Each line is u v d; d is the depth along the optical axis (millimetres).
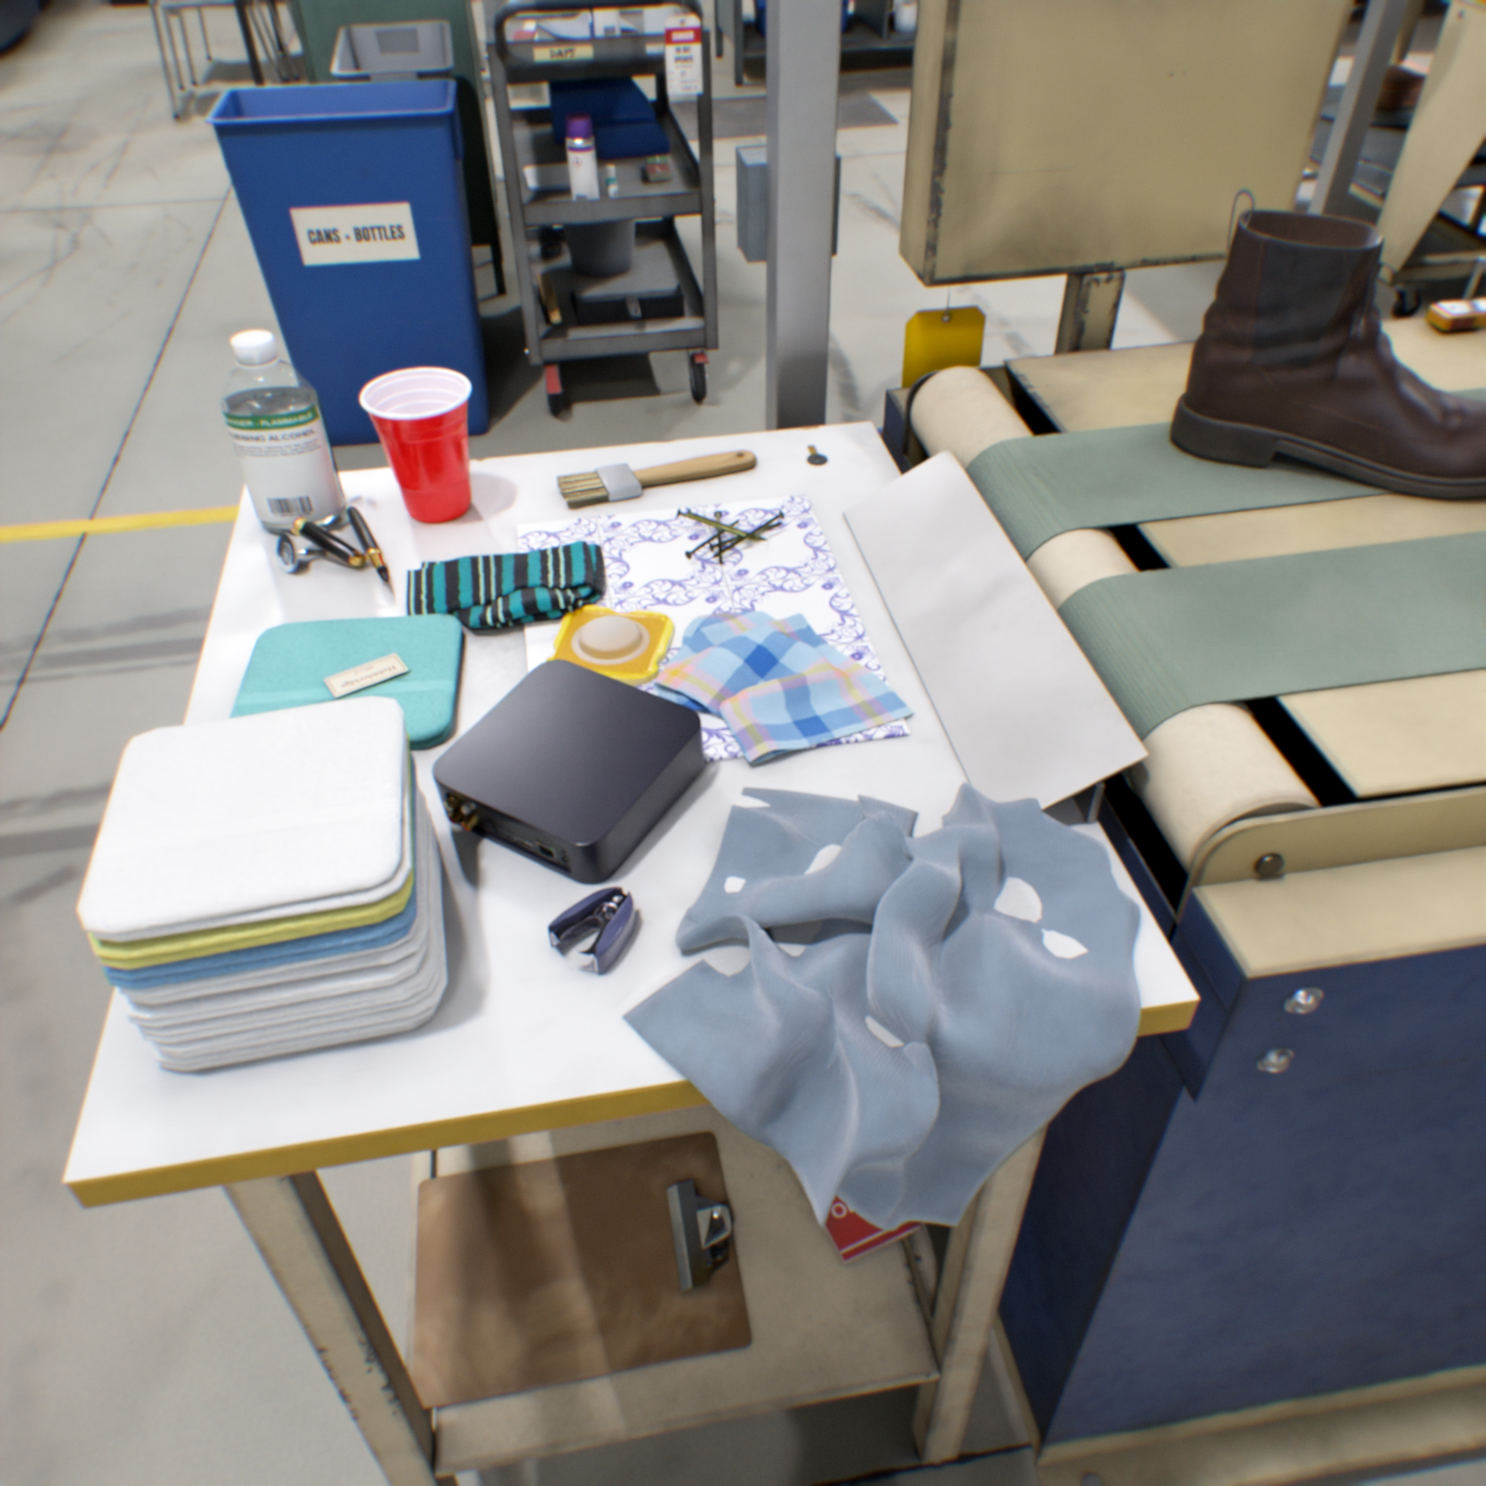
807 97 1177
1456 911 749
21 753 2220
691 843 824
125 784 690
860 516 1121
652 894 790
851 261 3990
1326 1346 1182
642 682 948
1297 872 775
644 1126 1346
